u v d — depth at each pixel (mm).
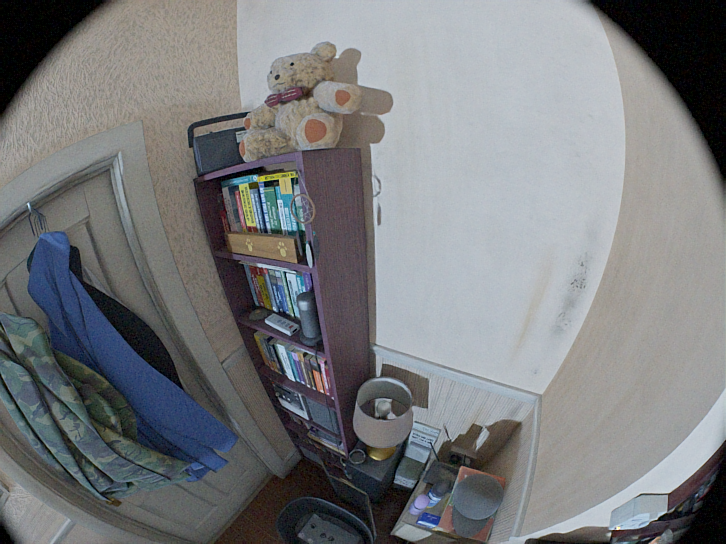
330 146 424
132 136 383
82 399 343
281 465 1496
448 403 953
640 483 113
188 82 435
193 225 694
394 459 1099
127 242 577
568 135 294
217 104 567
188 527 953
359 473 1067
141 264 622
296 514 1286
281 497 1455
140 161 441
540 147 355
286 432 1498
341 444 1188
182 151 555
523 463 595
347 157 528
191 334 780
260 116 468
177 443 680
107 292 536
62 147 215
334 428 1047
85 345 391
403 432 857
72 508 303
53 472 319
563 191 379
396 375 1021
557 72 205
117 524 485
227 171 523
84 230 434
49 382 273
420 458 1197
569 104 243
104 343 431
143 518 686
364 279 778
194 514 1010
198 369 853
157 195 548
